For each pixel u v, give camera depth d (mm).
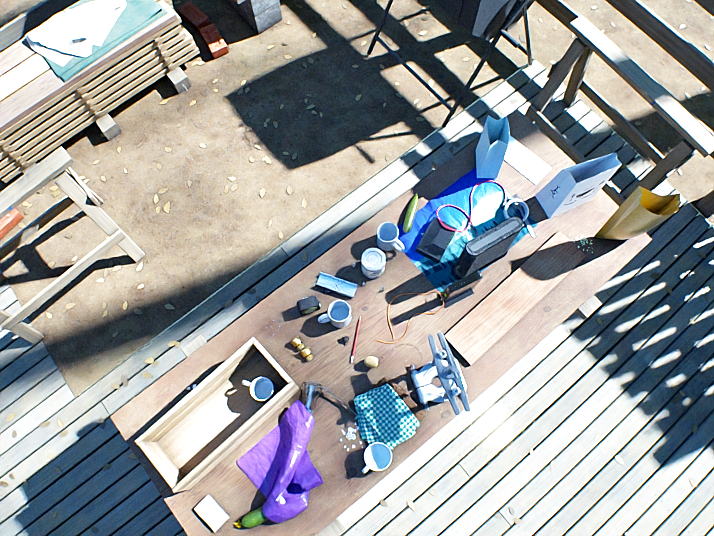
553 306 1990
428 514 2482
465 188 2143
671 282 2810
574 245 2043
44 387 2688
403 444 1847
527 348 1943
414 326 1975
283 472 1750
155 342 2755
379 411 1847
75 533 2466
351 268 2049
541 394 2644
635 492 2501
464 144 3086
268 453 1842
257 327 1983
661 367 2671
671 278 2817
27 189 2217
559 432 2584
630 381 2653
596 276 2023
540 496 2493
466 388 1903
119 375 2704
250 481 1816
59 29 2825
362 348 1953
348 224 2942
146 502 2511
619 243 2063
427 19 3370
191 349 1995
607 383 2652
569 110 3151
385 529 2462
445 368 1681
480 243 1806
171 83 3219
